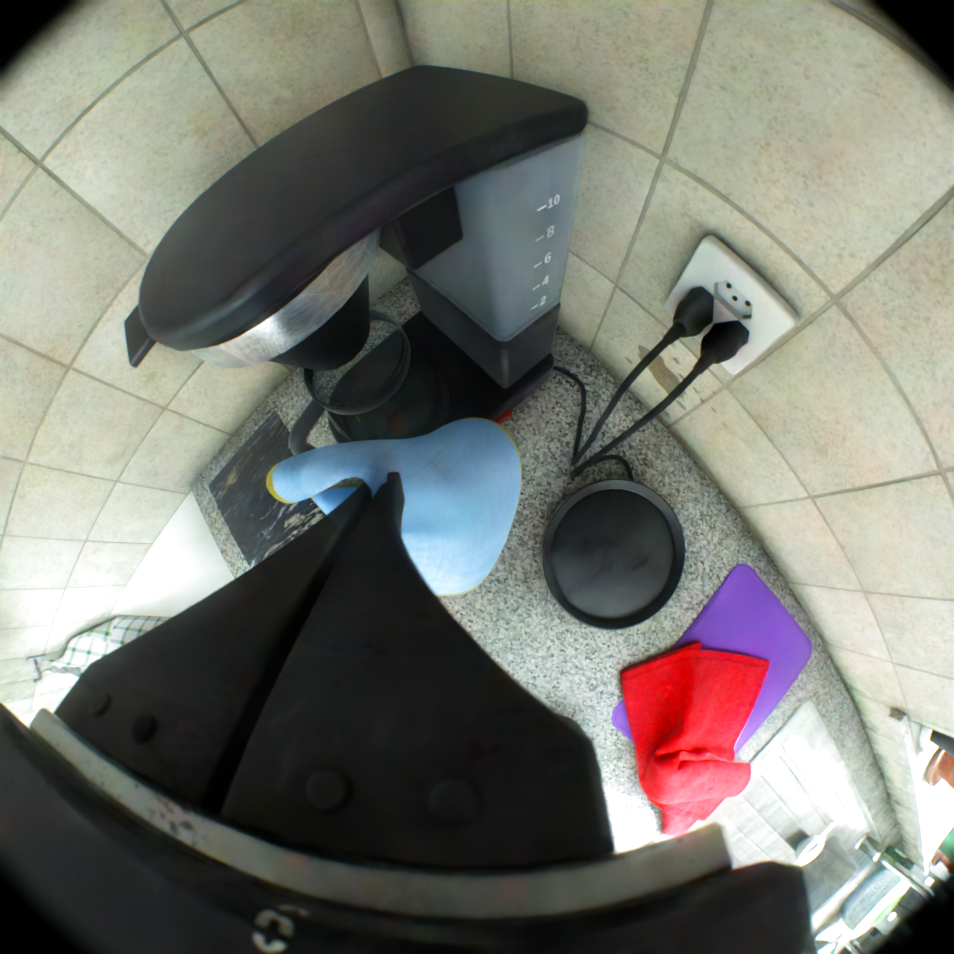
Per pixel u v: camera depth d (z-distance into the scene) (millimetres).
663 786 280
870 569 193
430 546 137
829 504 219
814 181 82
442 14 121
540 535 402
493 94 114
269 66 126
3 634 204
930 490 107
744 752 308
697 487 389
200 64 88
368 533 69
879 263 80
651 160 158
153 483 398
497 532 194
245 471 460
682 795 280
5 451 155
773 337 172
